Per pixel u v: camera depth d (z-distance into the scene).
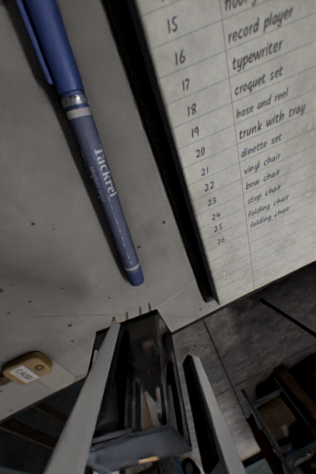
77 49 0.081
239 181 0.110
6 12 0.072
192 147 0.095
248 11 0.077
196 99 0.086
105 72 0.086
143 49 0.079
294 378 2.037
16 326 0.135
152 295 0.154
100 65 0.085
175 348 1.479
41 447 0.805
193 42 0.077
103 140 0.098
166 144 0.103
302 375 2.111
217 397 2.072
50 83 0.078
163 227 0.129
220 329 1.514
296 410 1.865
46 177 0.099
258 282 0.155
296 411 2.034
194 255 0.142
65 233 0.114
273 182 0.116
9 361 0.147
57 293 0.131
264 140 0.103
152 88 0.088
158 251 0.136
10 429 0.717
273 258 0.147
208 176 0.104
